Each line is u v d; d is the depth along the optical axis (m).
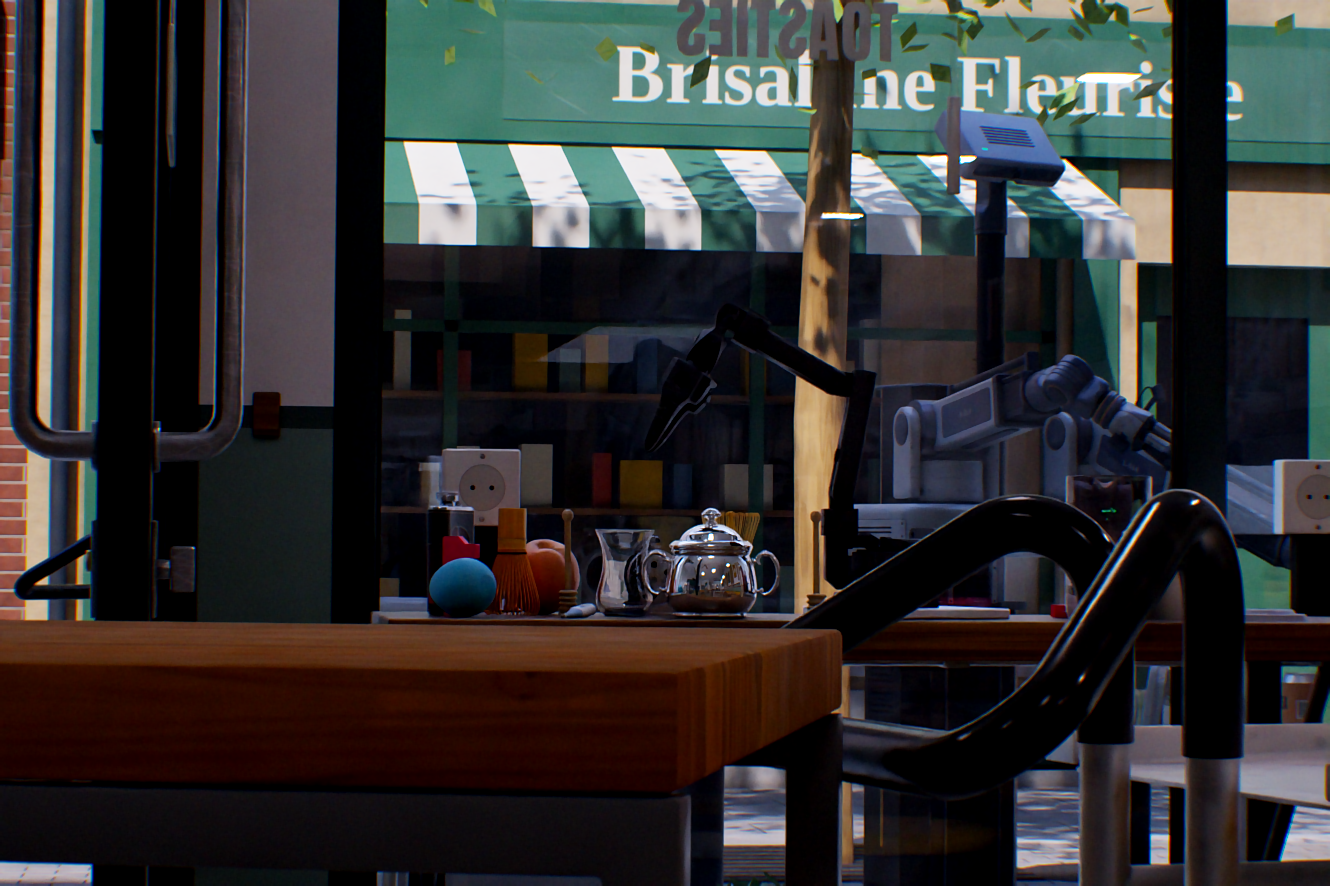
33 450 2.616
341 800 0.923
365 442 3.600
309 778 0.925
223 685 0.930
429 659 0.980
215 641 1.148
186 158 3.565
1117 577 1.382
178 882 3.539
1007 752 1.315
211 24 3.569
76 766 0.936
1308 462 3.635
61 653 1.006
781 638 1.245
